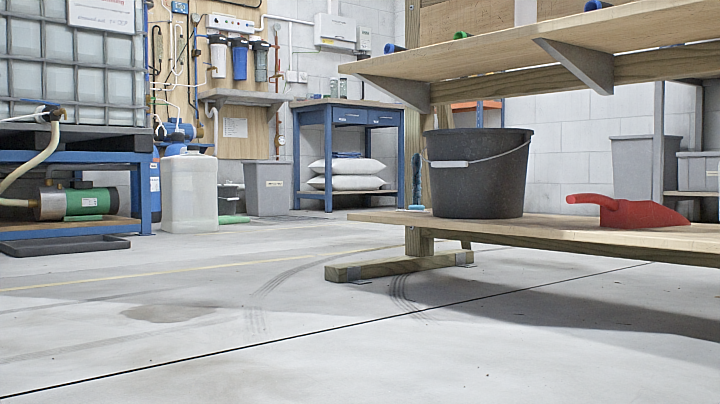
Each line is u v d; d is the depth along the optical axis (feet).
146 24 11.499
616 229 4.210
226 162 15.824
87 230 9.872
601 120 14.298
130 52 10.219
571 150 14.900
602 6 4.006
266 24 16.374
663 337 3.957
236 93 14.730
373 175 17.325
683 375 3.223
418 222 5.209
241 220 12.825
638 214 4.262
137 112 10.330
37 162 8.905
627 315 4.560
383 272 6.264
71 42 9.635
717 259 4.389
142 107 10.307
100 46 9.913
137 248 8.679
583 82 5.120
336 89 18.001
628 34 4.188
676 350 3.670
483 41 4.512
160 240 9.683
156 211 13.005
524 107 15.863
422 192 6.584
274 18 16.593
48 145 8.973
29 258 7.711
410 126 6.631
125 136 10.537
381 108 16.985
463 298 5.190
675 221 4.442
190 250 8.425
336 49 17.953
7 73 9.090
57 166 9.970
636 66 4.781
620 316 4.529
